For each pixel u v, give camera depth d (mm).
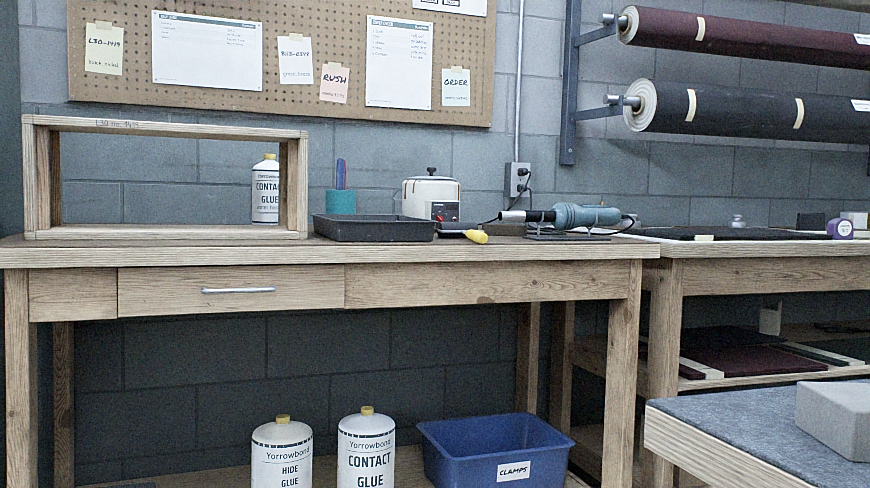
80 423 1986
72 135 1917
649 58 2573
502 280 1686
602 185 2548
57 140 1561
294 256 1465
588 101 2496
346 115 2160
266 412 2173
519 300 1708
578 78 2473
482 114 2326
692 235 1894
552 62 2430
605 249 1745
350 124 2190
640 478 2096
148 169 1992
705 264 1906
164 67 1957
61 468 1853
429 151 2294
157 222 2012
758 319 2874
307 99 2113
